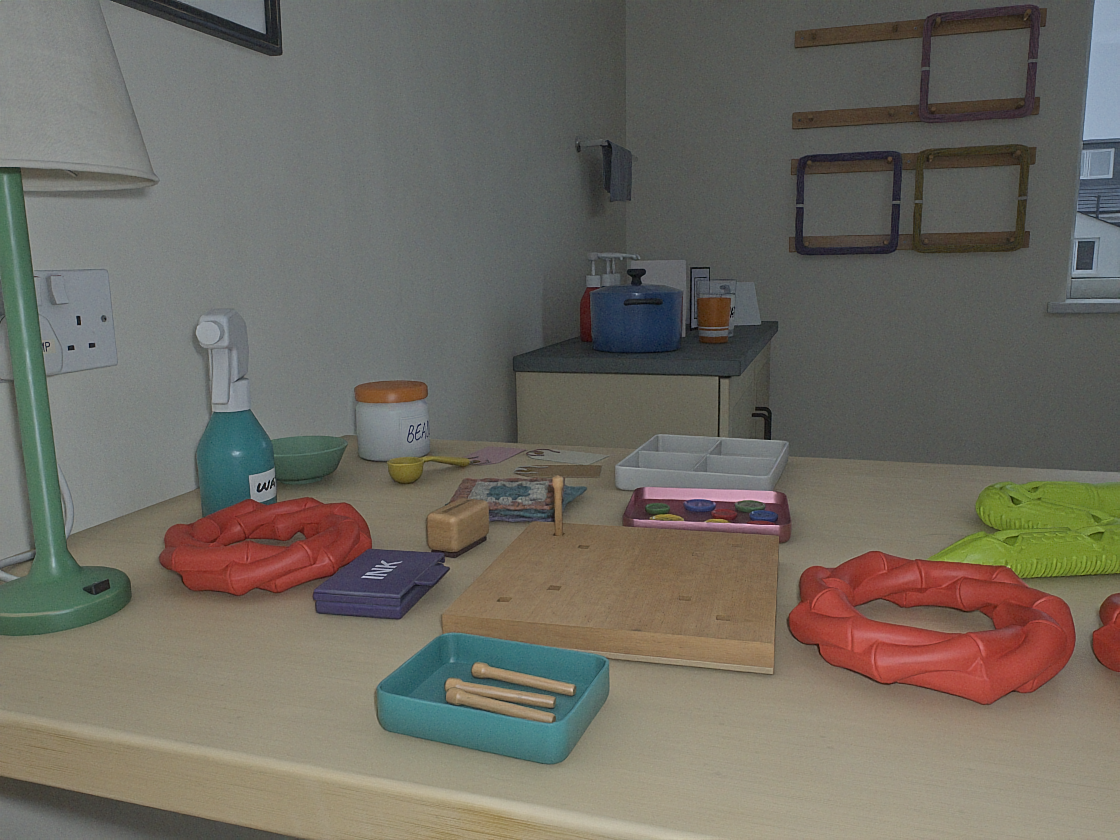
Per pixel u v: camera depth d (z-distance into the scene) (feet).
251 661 1.655
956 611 1.827
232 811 1.354
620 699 1.487
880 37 7.718
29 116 1.563
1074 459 7.887
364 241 3.959
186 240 2.885
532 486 2.698
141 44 2.671
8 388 2.285
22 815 2.373
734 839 1.125
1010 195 7.674
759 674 1.567
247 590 1.948
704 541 2.099
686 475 2.736
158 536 2.432
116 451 2.637
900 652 1.457
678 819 1.167
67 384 2.460
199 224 2.941
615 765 1.294
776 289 8.407
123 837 2.720
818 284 8.284
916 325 8.088
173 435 2.861
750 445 3.202
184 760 1.366
